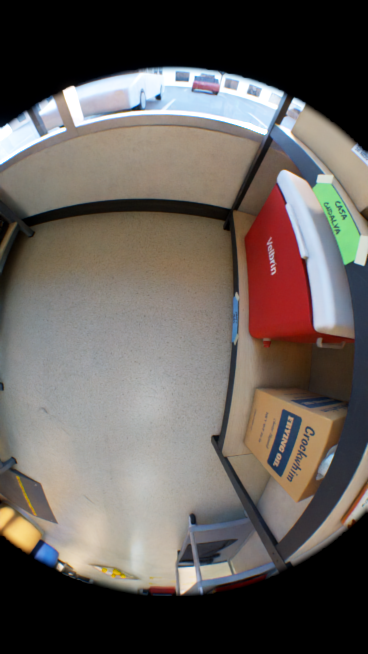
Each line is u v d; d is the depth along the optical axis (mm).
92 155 367
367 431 76
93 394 654
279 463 292
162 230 749
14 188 384
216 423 659
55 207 637
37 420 619
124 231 743
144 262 726
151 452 633
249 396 540
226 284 728
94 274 712
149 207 727
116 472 610
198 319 706
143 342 687
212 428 656
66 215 724
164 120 251
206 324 705
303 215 235
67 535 473
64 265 713
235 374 547
